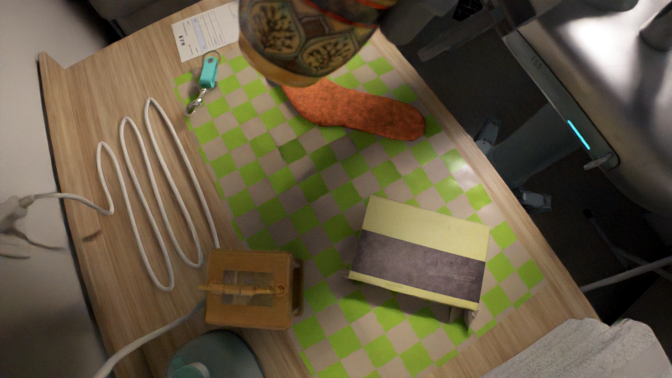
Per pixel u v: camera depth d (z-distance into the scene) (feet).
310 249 1.246
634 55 1.096
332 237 1.263
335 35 0.521
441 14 0.529
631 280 3.821
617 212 4.172
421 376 1.075
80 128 1.463
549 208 3.405
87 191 1.308
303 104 1.436
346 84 1.512
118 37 3.476
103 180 1.345
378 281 1.146
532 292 1.168
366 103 1.441
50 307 0.877
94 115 1.488
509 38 1.407
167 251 1.248
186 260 1.219
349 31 0.521
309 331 1.133
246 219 1.291
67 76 1.586
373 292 1.186
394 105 1.438
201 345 0.932
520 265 1.207
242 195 1.327
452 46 0.875
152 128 1.451
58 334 0.851
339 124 1.416
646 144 1.006
